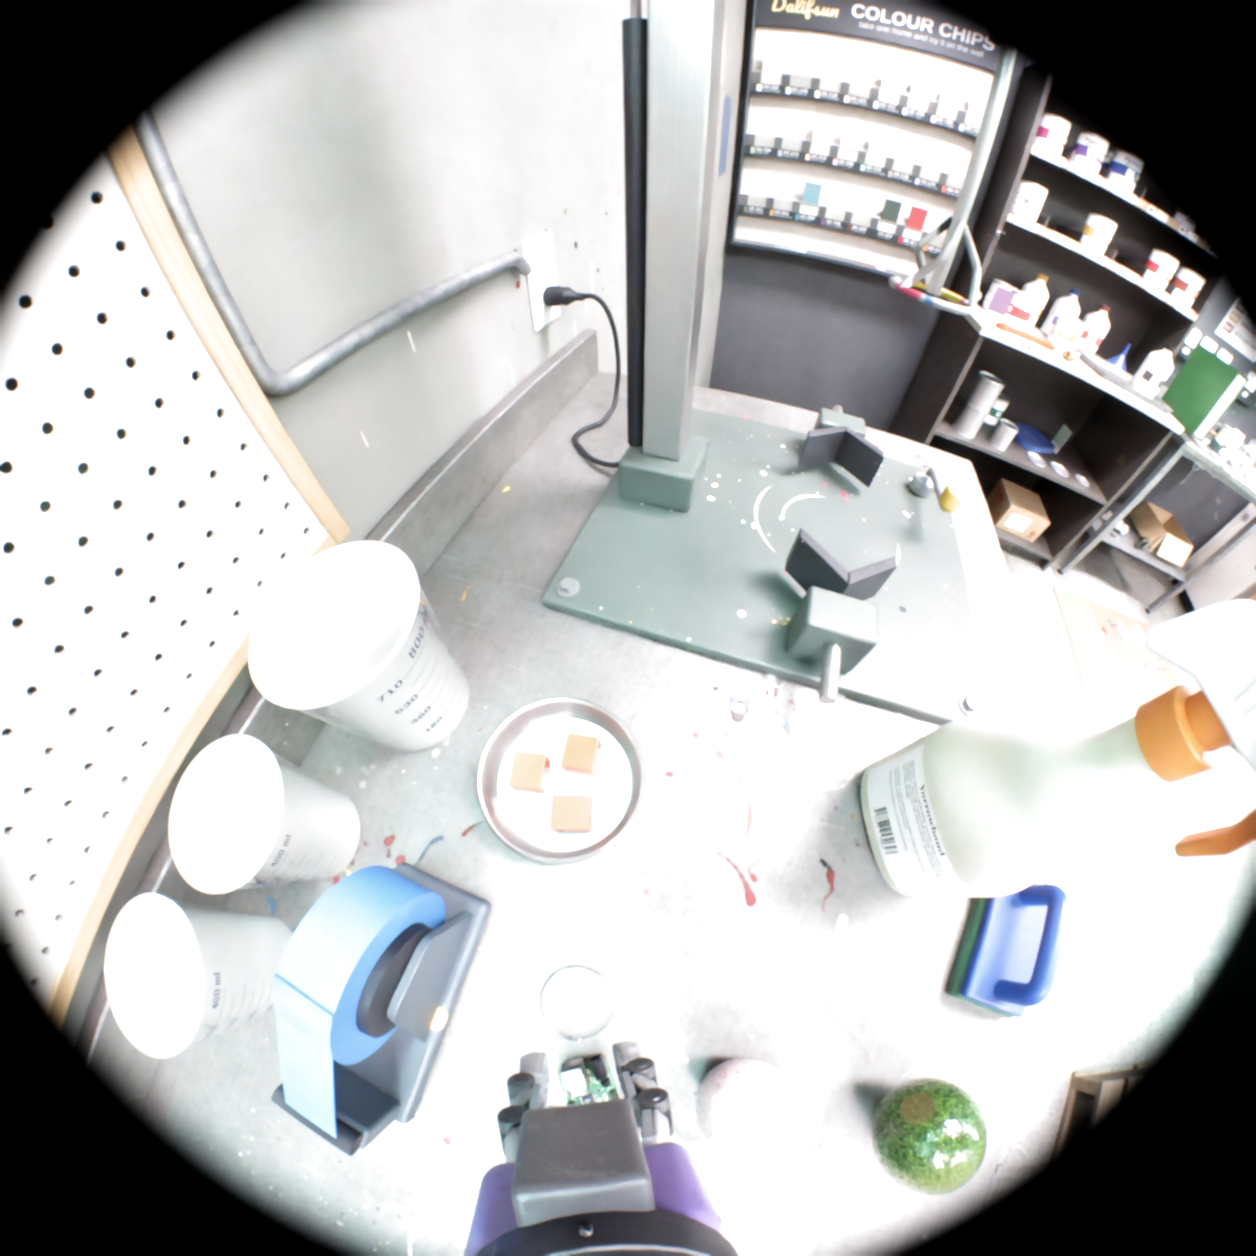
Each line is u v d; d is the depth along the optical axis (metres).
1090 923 0.742
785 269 1.429
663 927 0.238
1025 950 0.183
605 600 0.370
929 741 0.211
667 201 0.213
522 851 0.241
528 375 0.503
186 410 0.151
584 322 0.590
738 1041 0.194
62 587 0.113
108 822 0.142
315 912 0.147
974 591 0.383
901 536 0.411
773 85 0.829
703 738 0.311
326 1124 0.111
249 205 0.140
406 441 0.351
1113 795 0.105
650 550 0.401
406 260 0.265
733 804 0.283
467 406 0.415
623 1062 0.136
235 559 0.227
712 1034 0.198
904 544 0.405
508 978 0.220
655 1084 0.124
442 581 0.402
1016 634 0.352
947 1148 0.095
